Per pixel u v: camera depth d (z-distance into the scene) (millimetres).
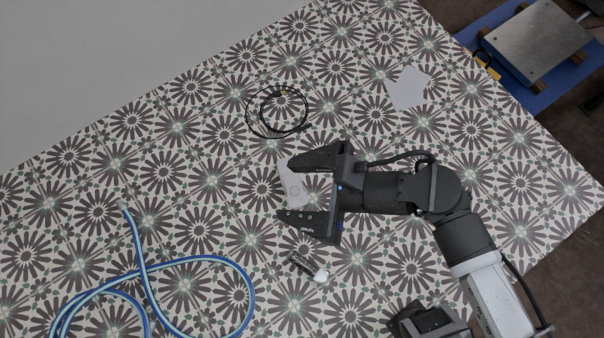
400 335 757
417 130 932
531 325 383
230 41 993
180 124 931
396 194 455
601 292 1594
